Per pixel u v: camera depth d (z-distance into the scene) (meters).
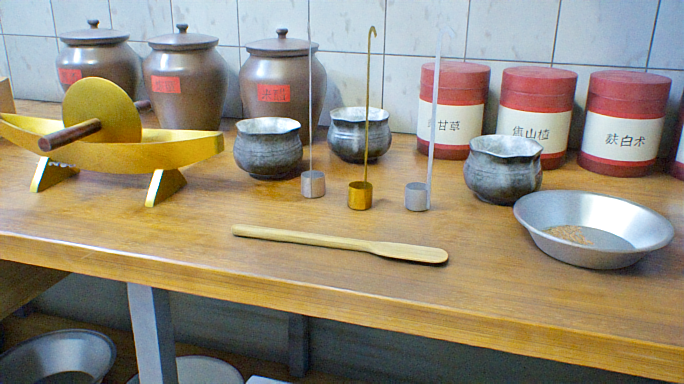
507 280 0.615
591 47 0.994
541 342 0.548
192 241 0.694
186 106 1.062
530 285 0.606
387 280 0.613
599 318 0.550
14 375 1.312
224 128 1.168
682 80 0.971
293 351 1.353
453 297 0.582
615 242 0.694
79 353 1.390
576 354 0.542
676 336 0.524
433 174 0.923
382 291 0.592
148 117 1.245
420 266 0.642
